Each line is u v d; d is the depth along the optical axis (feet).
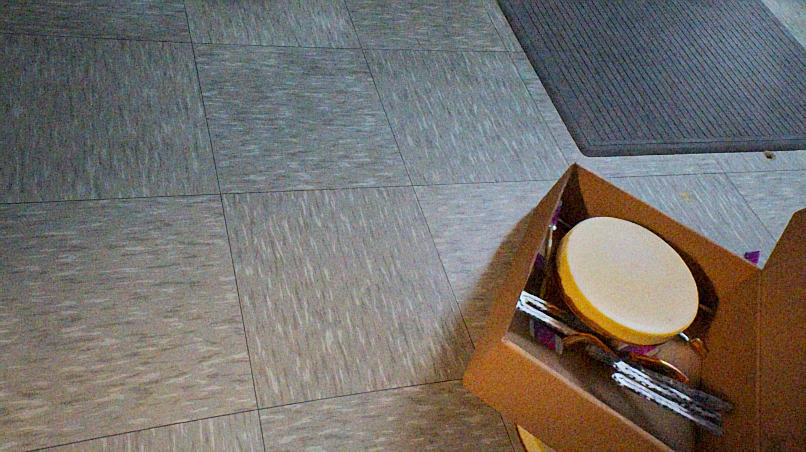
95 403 2.571
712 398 2.875
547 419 2.664
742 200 4.171
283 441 2.657
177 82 3.607
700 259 3.480
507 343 2.569
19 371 2.575
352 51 4.115
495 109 4.128
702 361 3.315
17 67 3.398
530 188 3.805
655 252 3.294
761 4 5.561
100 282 2.847
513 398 2.691
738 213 4.095
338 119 3.749
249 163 3.409
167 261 2.976
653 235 3.346
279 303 2.991
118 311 2.793
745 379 2.934
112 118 3.359
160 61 3.664
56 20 3.645
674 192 4.072
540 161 3.954
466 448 2.830
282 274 3.080
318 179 3.461
